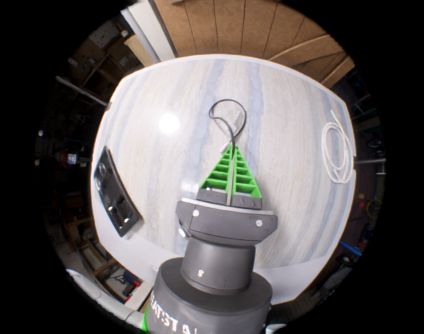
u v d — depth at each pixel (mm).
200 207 81
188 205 83
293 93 203
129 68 922
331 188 166
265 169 209
